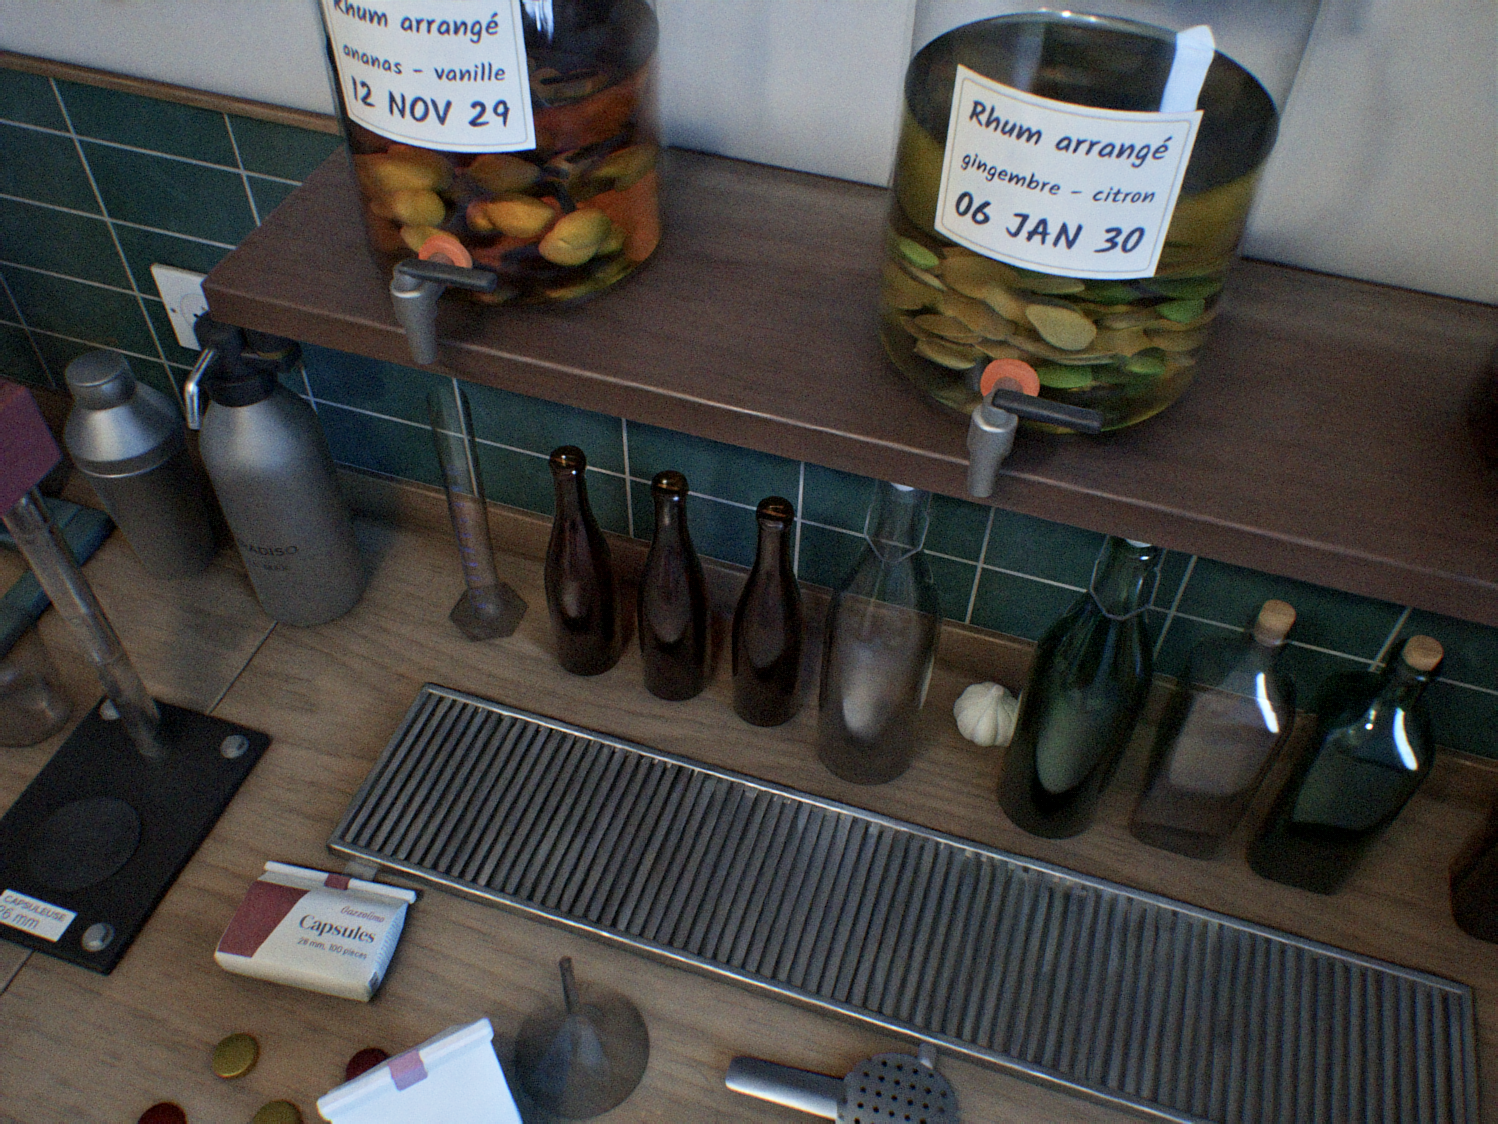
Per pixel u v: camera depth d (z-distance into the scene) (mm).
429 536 1203
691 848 983
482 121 625
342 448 1179
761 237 775
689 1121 854
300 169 956
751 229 781
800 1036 893
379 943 901
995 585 1036
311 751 1041
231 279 736
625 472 1080
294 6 864
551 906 938
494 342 703
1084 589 1008
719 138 833
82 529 1170
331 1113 694
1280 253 768
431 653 1111
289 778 1024
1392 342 719
